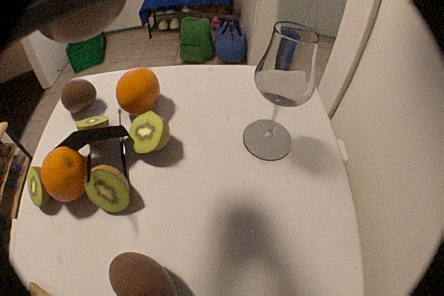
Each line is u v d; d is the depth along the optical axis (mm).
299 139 307
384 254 247
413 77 199
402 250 205
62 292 168
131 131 277
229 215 246
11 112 1520
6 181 939
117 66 1788
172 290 166
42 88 1691
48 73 1593
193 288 197
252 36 1424
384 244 254
